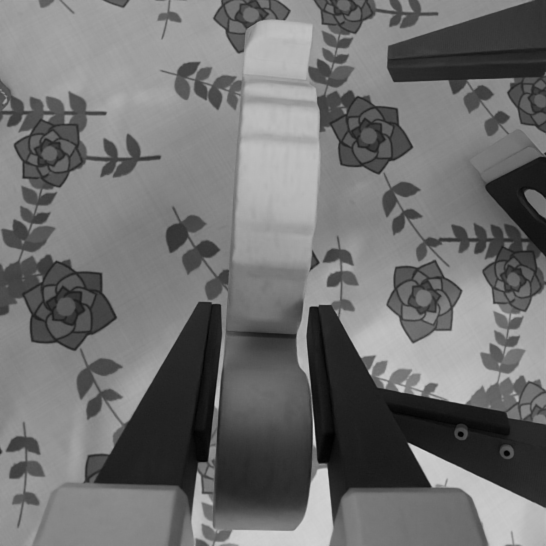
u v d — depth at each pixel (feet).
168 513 0.192
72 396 0.846
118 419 0.851
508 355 0.940
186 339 0.292
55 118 0.895
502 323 0.946
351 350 0.290
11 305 0.851
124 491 0.198
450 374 0.924
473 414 0.318
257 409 0.282
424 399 0.343
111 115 0.907
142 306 0.876
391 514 0.195
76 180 0.887
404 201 0.951
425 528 0.191
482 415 0.317
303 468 0.275
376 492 0.203
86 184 0.888
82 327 0.861
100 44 0.919
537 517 0.912
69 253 0.872
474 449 0.304
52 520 0.186
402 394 0.351
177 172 0.909
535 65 0.291
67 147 0.891
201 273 0.894
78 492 0.197
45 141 0.888
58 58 0.907
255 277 0.337
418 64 0.313
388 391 0.356
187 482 0.225
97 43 0.919
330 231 0.928
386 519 0.193
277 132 0.322
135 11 0.933
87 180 0.889
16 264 0.860
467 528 0.191
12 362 0.841
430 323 0.930
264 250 0.324
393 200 0.948
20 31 0.905
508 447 0.291
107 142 0.900
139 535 0.184
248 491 0.273
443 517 0.195
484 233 0.962
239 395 0.287
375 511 0.196
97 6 0.926
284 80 0.381
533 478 0.289
